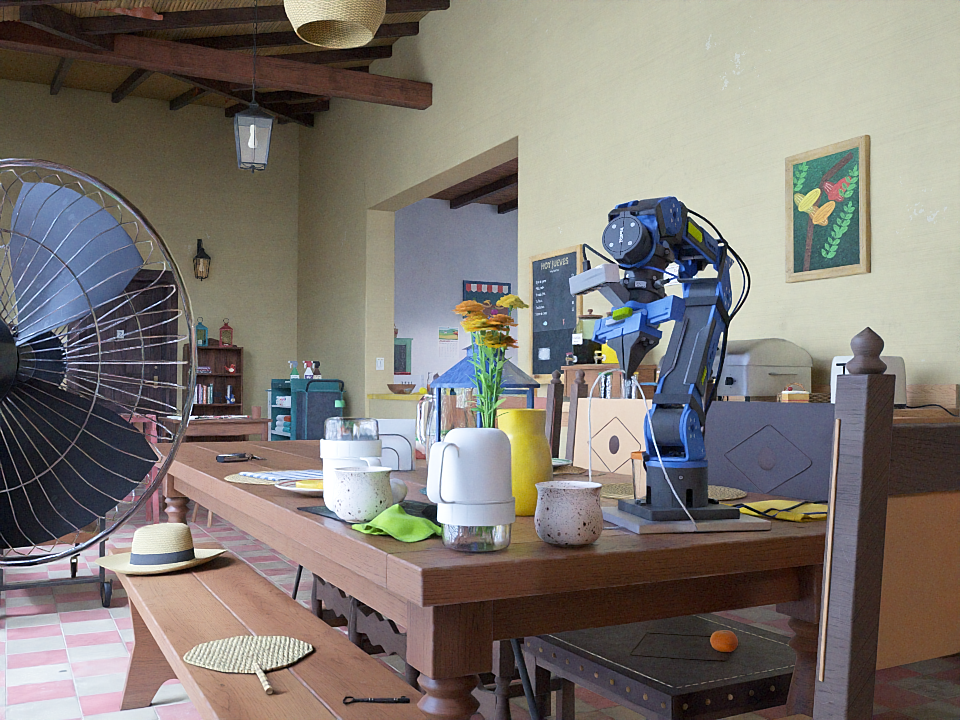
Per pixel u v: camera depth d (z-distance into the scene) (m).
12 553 5.405
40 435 0.946
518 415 1.511
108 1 6.085
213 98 10.035
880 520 0.851
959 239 3.437
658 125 5.049
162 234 10.574
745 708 1.653
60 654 3.375
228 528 6.422
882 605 0.901
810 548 1.340
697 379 1.444
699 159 4.745
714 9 4.662
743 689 1.642
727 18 4.576
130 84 8.743
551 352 5.964
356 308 9.337
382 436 2.313
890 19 3.724
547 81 6.101
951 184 3.470
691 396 1.428
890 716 2.776
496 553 1.172
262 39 7.428
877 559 0.852
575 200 5.775
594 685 1.763
